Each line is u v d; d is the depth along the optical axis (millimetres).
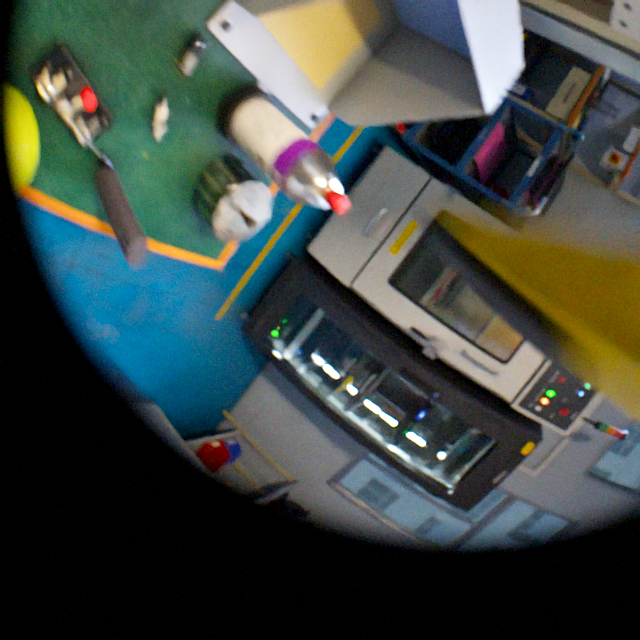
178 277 1349
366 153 2265
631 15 527
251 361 2114
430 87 591
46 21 204
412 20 607
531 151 2855
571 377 1471
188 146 411
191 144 414
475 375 1549
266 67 467
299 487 1741
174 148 393
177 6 331
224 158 467
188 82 380
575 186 2679
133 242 252
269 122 419
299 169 382
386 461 1326
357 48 600
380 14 607
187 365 1541
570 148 2816
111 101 298
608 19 584
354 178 2275
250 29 420
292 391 2190
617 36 585
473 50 429
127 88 311
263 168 404
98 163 301
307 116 572
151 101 344
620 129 2767
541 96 3049
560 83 3075
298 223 1993
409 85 598
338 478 1819
